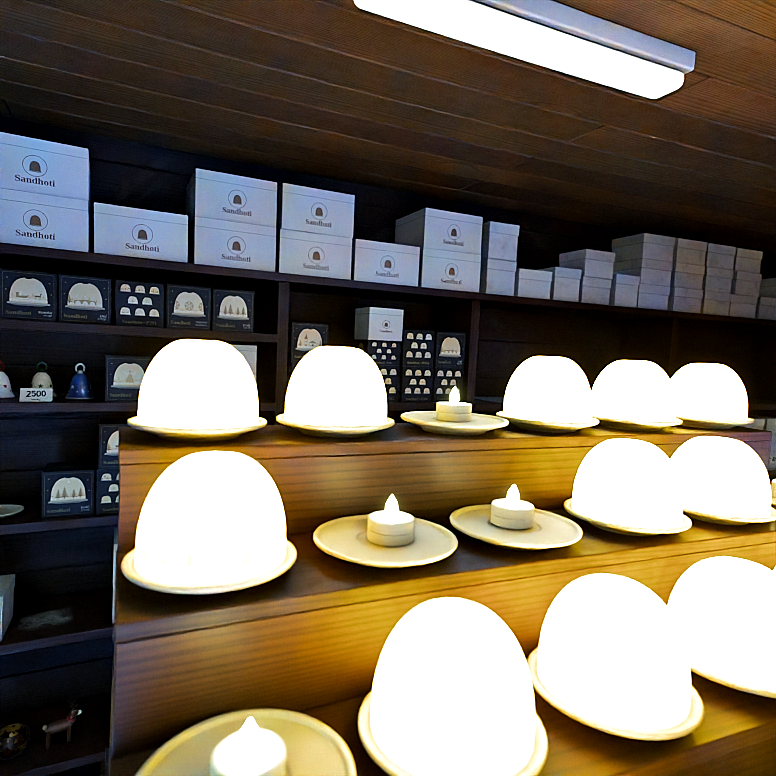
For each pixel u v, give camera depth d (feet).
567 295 6.295
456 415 1.965
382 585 1.329
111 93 4.104
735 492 1.911
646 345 7.312
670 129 4.268
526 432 2.081
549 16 2.789
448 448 1.829
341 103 4.040
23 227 4.155
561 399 2.055
